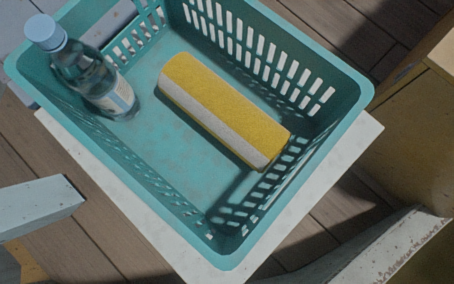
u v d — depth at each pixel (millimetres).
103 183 483
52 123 508
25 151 965
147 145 493
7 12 560
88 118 451
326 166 482
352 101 352
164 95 512
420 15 1048
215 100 417
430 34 783
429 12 1050
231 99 419
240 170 480
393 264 697
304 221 898
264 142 402
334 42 1031
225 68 521
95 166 490
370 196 911
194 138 494
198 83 423
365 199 910
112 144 405
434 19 1044
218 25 456
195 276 448
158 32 524
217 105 416
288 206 469
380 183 906
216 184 476
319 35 1050
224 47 503
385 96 589
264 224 299
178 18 532
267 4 1071
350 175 927
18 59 348
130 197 477
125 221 909
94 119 494
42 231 907
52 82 409
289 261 874
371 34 1036
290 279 797
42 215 735
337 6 1064
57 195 808
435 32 694
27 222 698
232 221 462
